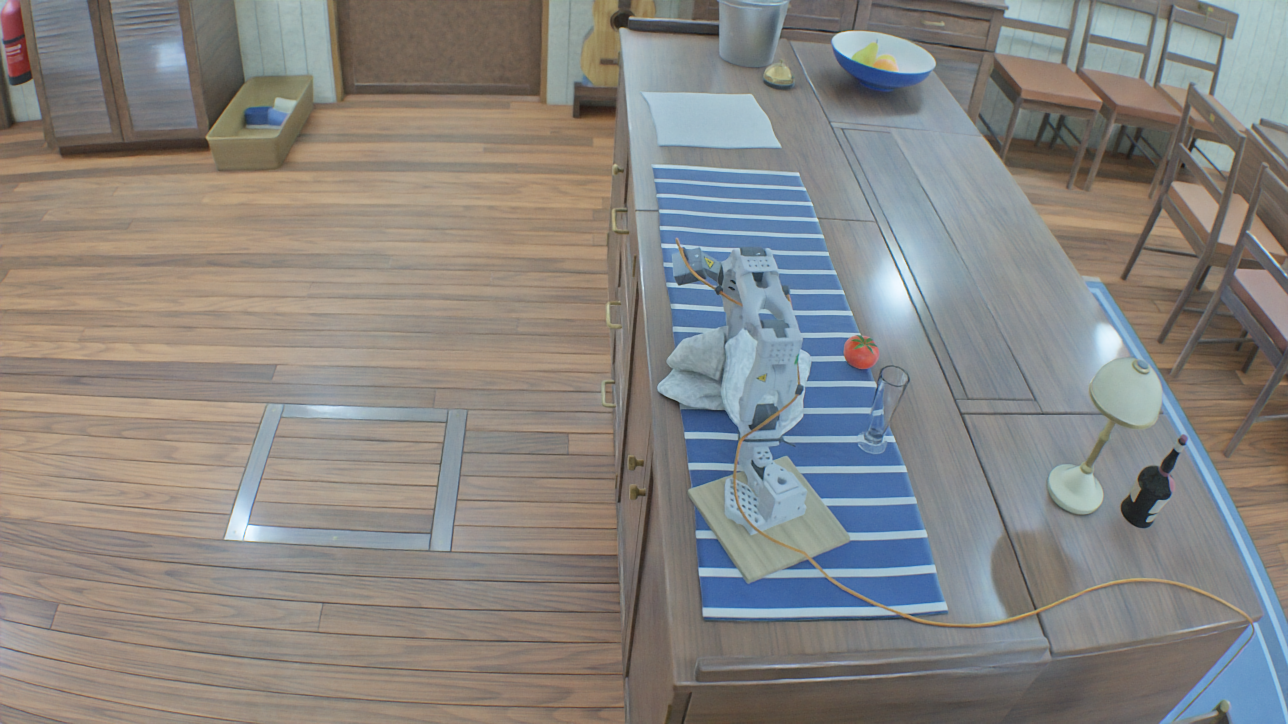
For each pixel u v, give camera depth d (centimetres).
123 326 271.7
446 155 365.2
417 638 198.7
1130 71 398.5
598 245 321.9
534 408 257.8
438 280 300.3
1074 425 137.0
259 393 253.7
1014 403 140.1
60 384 248.6
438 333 279.7
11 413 237.0
